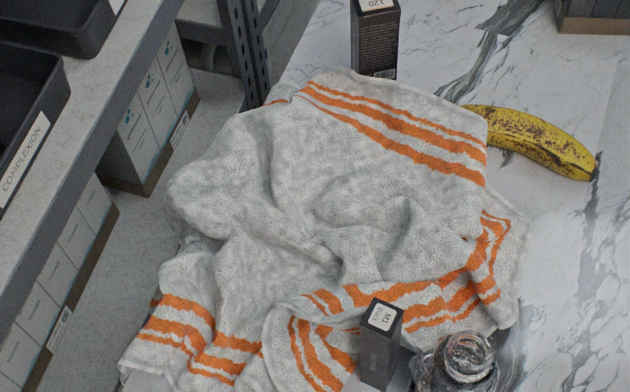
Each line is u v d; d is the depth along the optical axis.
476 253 0.621
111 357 1.023
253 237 0.681
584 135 0.738
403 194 0.684
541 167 0.723
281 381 0.604
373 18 0.670
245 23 1.162
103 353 1.026
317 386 0.614
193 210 0.663
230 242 0.635
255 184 0.721
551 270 0.669
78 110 0.794
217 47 1.461
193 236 0.692
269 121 0.704
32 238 0.722
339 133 0.722
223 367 0.632
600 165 0.721
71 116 0.790
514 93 0.768
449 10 0.828
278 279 0.668
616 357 0.627
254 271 0.661
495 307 0.614
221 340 0.623
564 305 0.652
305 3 1.809
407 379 0.627
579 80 0.772
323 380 0.615
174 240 1.108
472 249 0.623
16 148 0.718
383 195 0.695
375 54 0.711
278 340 0.603
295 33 1.763
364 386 0.625
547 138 0.699
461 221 0.651
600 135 0.738
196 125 1.210
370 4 0.672
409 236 0.641
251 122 0.722
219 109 1.224
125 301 1.063
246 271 0.650
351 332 0.588
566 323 0.644
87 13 0.857
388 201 0.676
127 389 0.634
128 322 1.047
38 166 0.760
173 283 0.640
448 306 0.648
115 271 1.087
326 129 0.716
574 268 0.669
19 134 0.714
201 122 1.213
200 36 1.227
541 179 0.716
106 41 0.840
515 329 0.644
